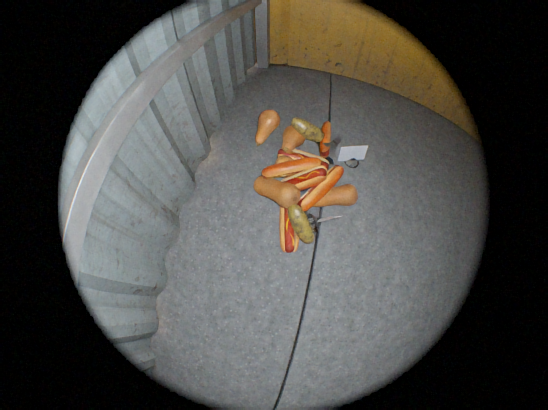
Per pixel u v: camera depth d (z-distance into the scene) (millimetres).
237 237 524
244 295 468
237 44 557
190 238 521
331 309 453
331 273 489
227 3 374
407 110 744
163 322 425
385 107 736
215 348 408
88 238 201
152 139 317
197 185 581
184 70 338
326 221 542
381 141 656
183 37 269
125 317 276
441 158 645
